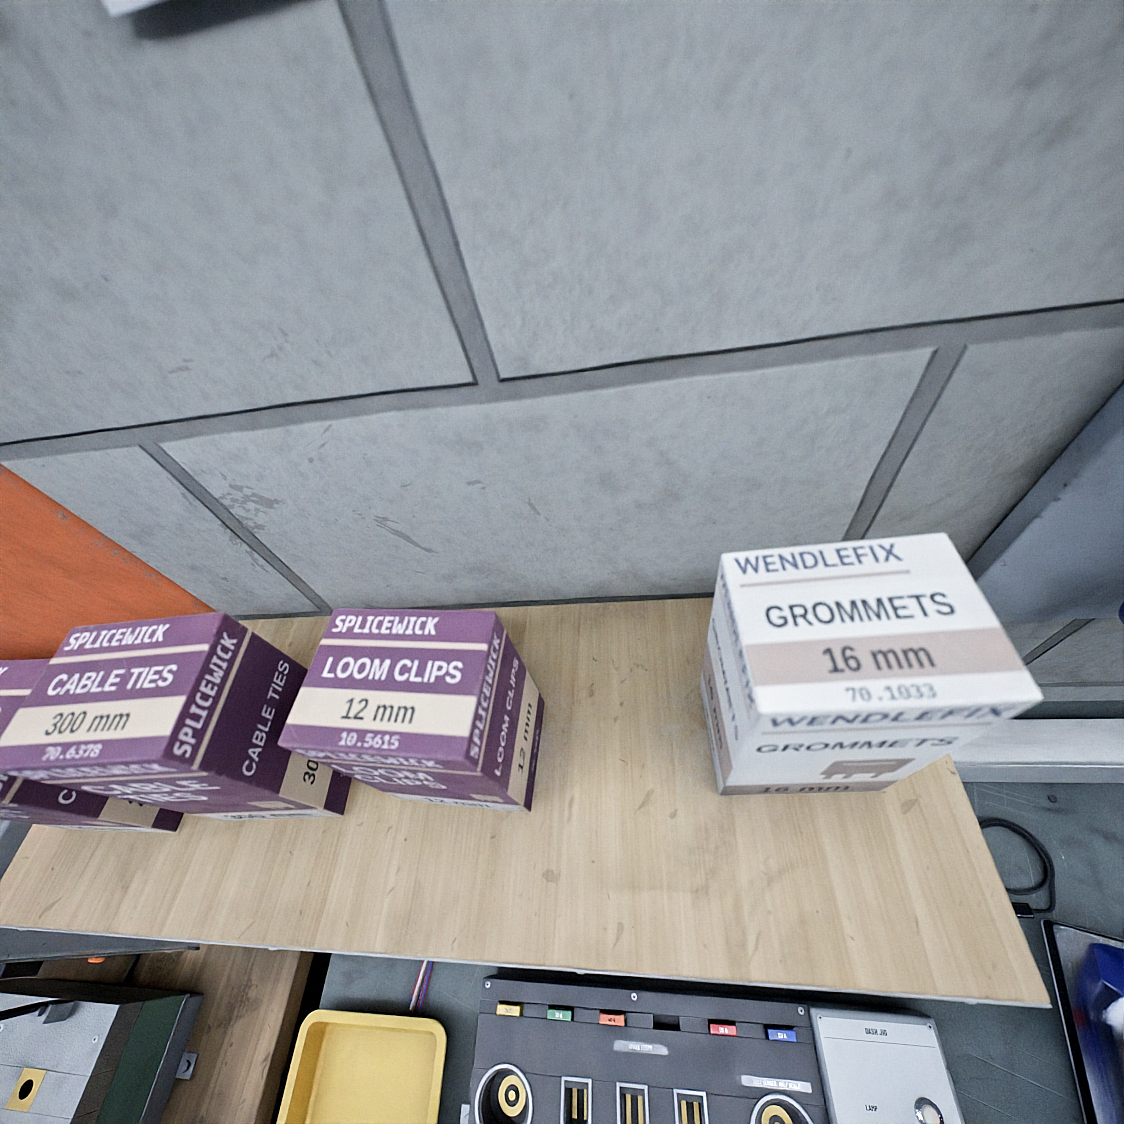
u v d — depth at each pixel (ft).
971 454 0.823
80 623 1.516
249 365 0.746
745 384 0.734
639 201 0.552
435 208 0.566
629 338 0.684
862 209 0.548
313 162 0.536
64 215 0.590
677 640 1.157
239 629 0.825
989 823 2.137
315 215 0.578
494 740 0.777
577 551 1.095
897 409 0.758
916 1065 1.660
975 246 0.573
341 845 1.021
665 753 1.017
